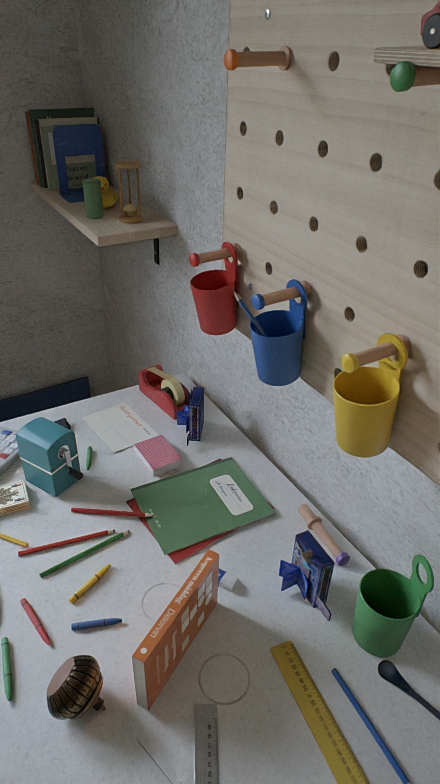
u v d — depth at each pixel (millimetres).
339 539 908
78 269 1765
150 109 1178
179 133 1093
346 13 603
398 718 670
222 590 820
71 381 1929
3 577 831
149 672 635
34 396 1861
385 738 651
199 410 1075
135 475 1029
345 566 862
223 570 836
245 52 673
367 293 687
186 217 1161
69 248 1716
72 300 1808
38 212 1616
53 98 1488
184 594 685
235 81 814
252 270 909
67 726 654
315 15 643
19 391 1877
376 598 771
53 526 919
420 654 741
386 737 652
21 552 863
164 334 1449
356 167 649
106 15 1249
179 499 967
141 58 1153
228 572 848
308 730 657
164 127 1143
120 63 1251
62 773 613
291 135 736
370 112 610
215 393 1264
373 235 653
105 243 1141
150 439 1092
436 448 654
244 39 770
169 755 630
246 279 933
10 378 1836
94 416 1183
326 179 699
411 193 590
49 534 904
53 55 1438
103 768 618
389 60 481
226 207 929
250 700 685
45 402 1875
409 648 748
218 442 1118
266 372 821
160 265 1352
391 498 815
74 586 820
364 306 698
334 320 757
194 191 1101
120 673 710
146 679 633
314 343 811
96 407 1213
